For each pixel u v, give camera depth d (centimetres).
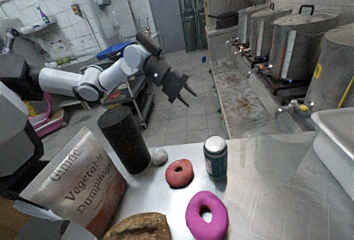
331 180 34.8
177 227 35.0
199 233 30.0
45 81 55.7
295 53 91.8
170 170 44.4
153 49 50.1
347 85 55.1
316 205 31.9
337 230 28.3
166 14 462.4
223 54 226.7
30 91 56.1
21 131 50.2
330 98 62.4
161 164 49.2
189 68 366.1
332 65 58.6
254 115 116.9
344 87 57.0
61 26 272.0
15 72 51.1
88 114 303.9
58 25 271.5
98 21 208.6
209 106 223.1
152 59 50.2
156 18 471.1
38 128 262.7
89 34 275.6
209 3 260.5
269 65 110.6
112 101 185.4
